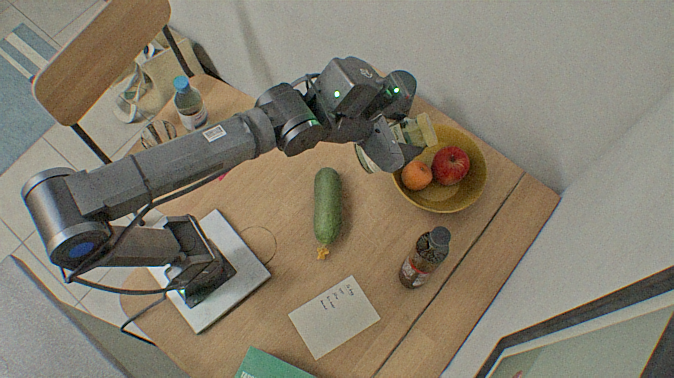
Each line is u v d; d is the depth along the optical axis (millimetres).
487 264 942
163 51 1737
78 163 1812
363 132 732
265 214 968
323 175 951
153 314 891
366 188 993
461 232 964
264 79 1649
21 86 1924
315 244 948
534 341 487
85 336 719
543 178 1072
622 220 517
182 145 569
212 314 881
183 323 887
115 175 531
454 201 970
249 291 899
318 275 926
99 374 699
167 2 1207
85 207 505
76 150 1832
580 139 914
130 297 901
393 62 1127
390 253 946
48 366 700
